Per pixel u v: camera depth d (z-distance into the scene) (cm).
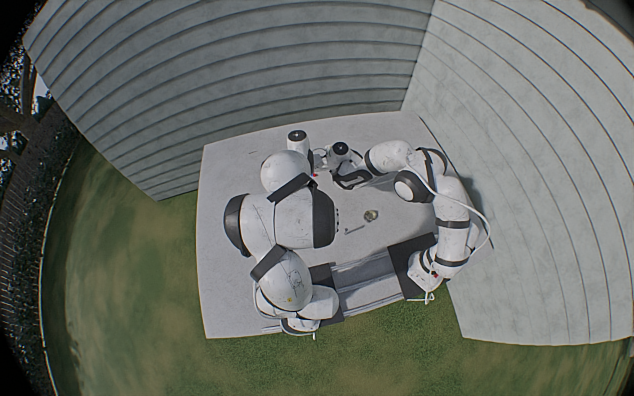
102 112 79.5
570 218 50.7
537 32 37.6
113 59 56.5
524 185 79.2
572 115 39.7
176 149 150.7
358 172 74.3
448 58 105.6
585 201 41.1
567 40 24.3
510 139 82.6
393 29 110.7
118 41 49.4
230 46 95.6
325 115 176.4
